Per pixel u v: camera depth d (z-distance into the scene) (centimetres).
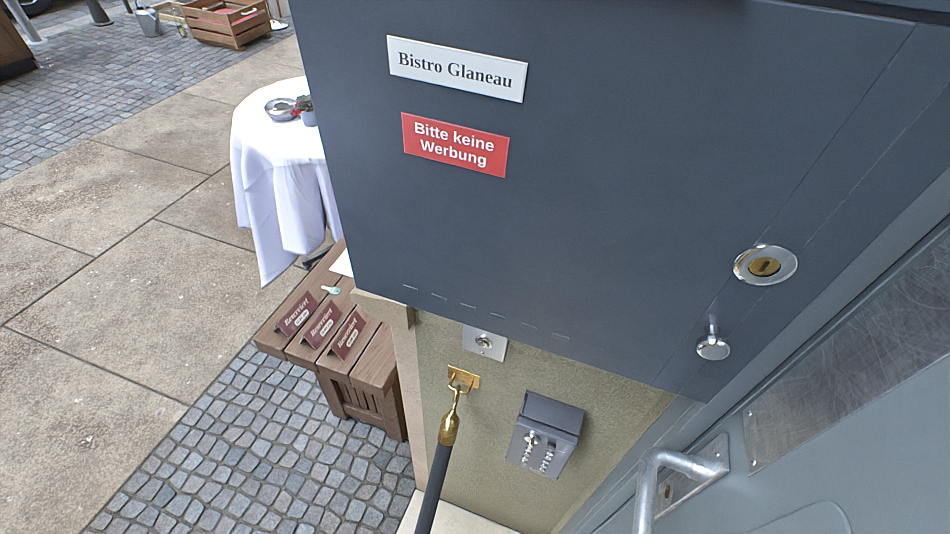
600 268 31.4
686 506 47.0
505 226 31.8
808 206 23.3
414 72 25.6
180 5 347.7
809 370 32.9
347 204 36.2
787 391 34.9
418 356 76.0
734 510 37.5
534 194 28.9
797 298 27.5
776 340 35.0
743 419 40.4
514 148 27.0
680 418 49.7
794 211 23.7
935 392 22.3
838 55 18.5
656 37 20.3
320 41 26.5
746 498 36.2
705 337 30.4
